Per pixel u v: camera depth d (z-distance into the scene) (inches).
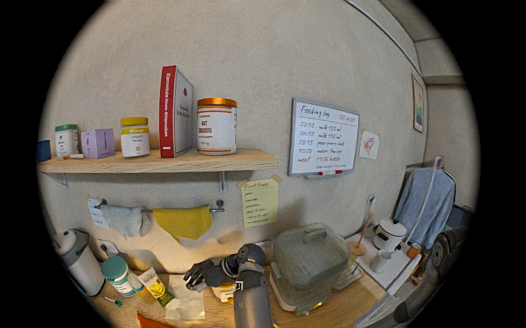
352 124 22.68
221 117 11.96
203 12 12.44
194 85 15.13
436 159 22.40
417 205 29.81
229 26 14.10
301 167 21.38
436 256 4.69
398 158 32.35
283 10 15.04
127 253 16.57
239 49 15.40
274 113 18.74
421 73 31.64
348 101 21.86
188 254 19.95
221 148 12.59
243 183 19.69
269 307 7.21
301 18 16.06
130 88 12.58
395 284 13.59
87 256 9.35
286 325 12.10
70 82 7.61
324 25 17.27
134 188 15.46
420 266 31.43
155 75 13.29
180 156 11.48
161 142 10.17
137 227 13.54
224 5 12.82
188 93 13.14
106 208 12.45
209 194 18.76
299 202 23.40
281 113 19.01
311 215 25.07
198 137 12.64
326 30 17.61
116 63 10.74
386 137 27.80
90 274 8.02
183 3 11.01
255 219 21.64
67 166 5.94
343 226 29.64
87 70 8.79
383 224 25.57
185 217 15.61
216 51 14.71
